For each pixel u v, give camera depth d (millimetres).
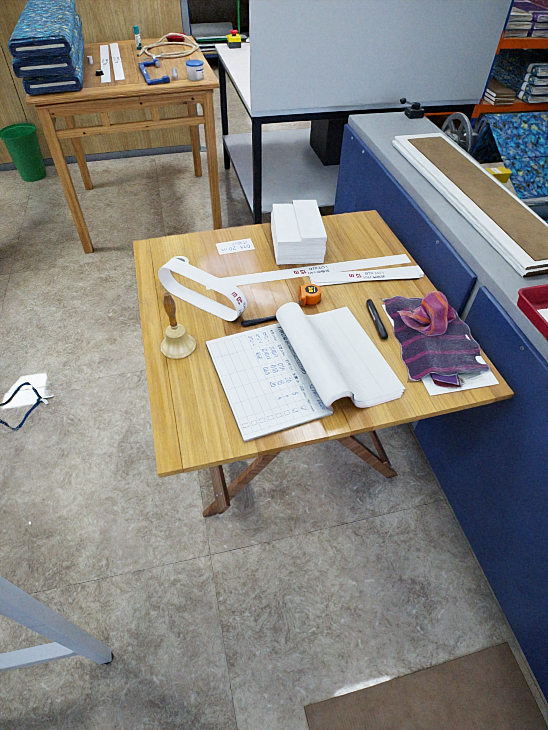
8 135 2778
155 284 1213
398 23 1722
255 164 2041
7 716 1108
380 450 1486
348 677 1188
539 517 1017
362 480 1570
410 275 1249
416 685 1173
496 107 3487
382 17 1695
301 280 1234
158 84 1901
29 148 2743
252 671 1194
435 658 1219
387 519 1480
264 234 1375
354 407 961
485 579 1358
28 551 1385
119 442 1649
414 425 1612
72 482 1541
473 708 1139
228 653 1221
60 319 2062
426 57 1842
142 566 1367
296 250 1246
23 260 2347
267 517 1477
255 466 1304
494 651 1226
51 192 2809
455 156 1421
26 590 1311
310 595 1324
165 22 2596
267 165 2593
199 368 1024
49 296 2164
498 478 1150
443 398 981
